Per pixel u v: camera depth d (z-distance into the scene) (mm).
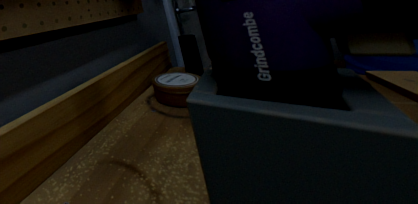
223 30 115
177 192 165
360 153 75
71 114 244
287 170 89
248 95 108
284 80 98
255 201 97
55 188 191
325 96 93
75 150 237
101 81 297
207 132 111
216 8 117
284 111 91
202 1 127
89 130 259
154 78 357
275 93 99
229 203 105
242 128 100
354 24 90
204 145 112
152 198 164
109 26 393
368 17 86
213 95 117
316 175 83
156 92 332
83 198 175
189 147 214
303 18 97
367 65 657
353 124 76
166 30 607
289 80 97
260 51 102
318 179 83
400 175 69
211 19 122
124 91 333
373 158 73
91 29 351
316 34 96
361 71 644
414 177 67
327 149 81
